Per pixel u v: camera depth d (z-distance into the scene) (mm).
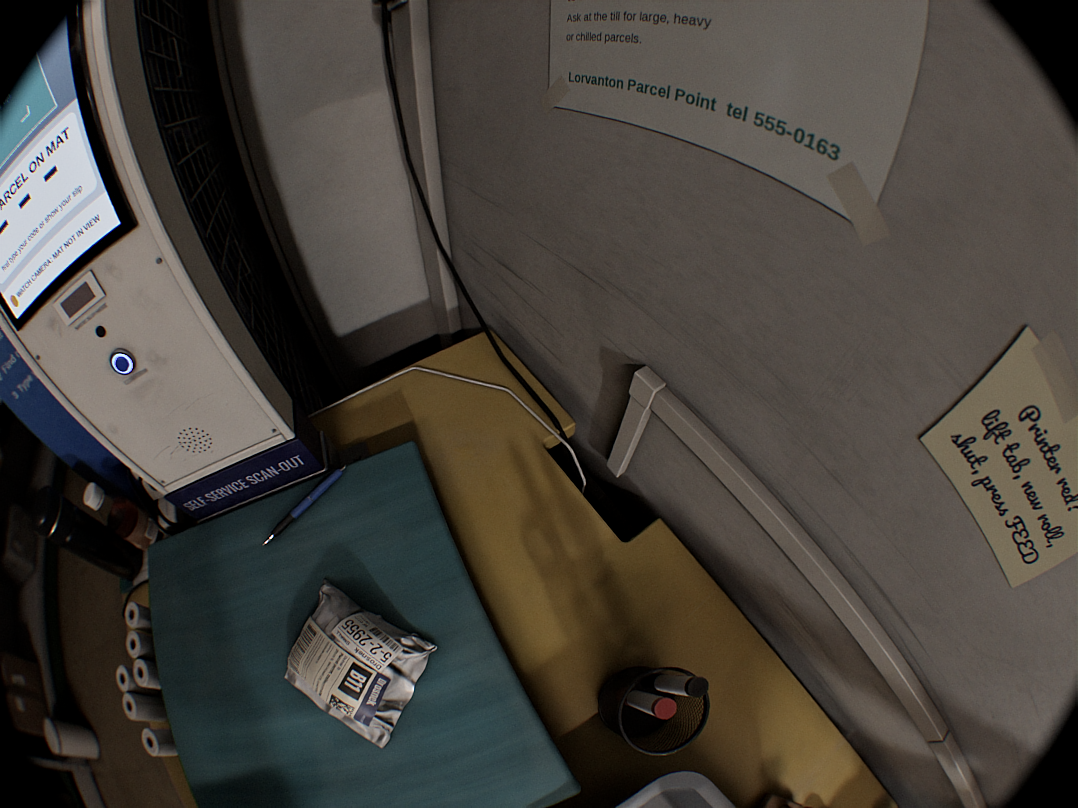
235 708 226
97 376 171
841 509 227
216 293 231
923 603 161
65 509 205
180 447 276
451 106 420
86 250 109
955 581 133
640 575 399
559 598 384
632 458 481
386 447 494
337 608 291
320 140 490
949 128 61
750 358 258
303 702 249
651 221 276
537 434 512
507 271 534
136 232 135
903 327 141
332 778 204
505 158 392
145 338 189
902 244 121
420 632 309
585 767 267
